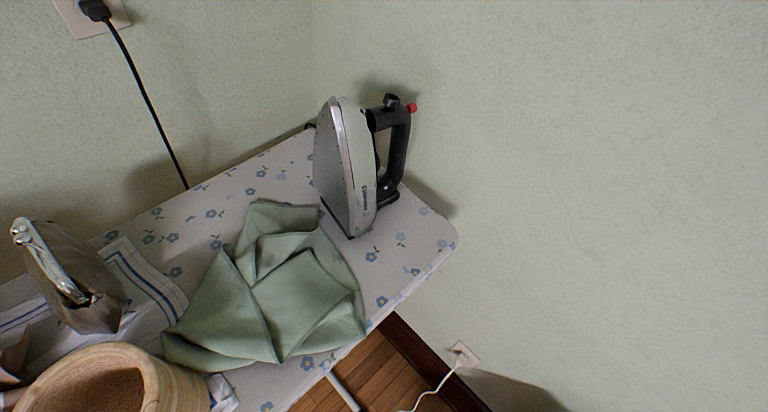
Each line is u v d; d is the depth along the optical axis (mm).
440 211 728
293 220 568
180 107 630
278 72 732
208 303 463
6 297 460
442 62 537
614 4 352
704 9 309
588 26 378
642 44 352
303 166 643
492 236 652
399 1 538
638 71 366
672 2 321
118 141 590
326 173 498
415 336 1144
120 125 577
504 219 609
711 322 441
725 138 343
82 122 536
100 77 517
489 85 499
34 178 536
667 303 471
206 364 408
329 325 472
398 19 557
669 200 406
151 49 542
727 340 438
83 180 588
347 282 514
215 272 487
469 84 522
